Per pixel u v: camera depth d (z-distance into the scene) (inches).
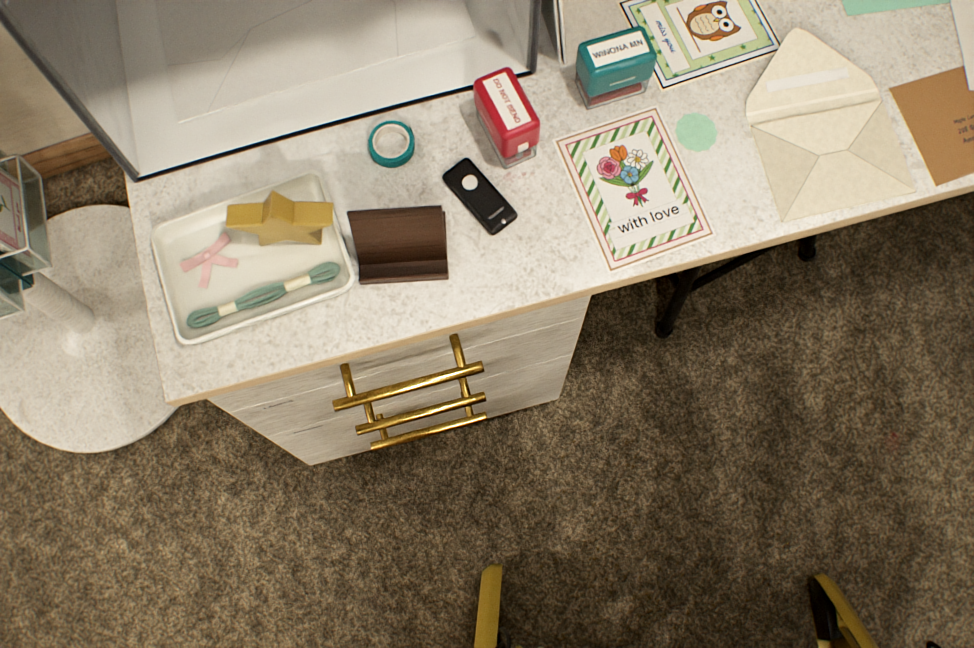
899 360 67.80
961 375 67.49
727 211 38.86
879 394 67.27
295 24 40.54
